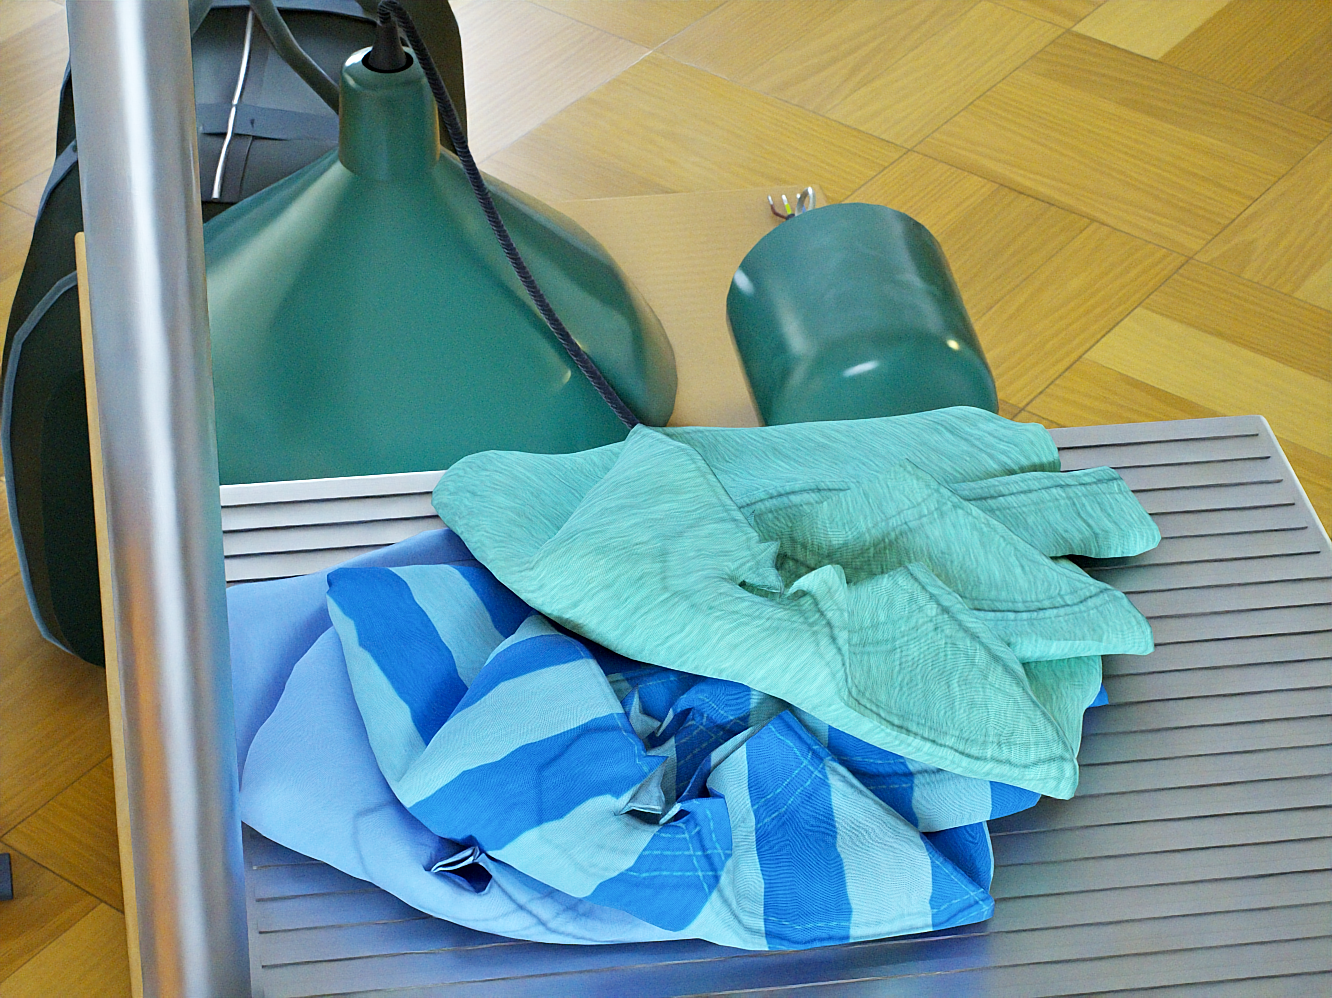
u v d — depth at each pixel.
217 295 1.528
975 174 2.542
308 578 0.837
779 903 0.748
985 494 0.876
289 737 0.775
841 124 2.596
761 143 2.567
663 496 0.812
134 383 0.664
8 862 1.849
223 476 1.500
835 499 0.843
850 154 2.559
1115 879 0.780
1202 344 2.364
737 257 1.696
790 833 0.759
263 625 0.817
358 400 1.486
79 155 0.655
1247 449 0.924
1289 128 2.617
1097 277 2.430
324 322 1.496
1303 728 0.829
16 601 2.078
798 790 0.766
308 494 0.890
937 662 0.797
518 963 0.750
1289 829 0.797
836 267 1.493
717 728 0.776
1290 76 2.684
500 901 0.746
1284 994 0.753
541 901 0.750
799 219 1.529
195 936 0.711
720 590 0.782
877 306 1.465
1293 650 0.852
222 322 1.517
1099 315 2.389
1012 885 0.777
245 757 0.785
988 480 0.884
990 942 0.763
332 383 1.489
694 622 0.776
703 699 0.778
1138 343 2.362
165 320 0.660
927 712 0.782
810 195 1.625
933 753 0.773
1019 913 0.771
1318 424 2.288
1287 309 2.405
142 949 0.720
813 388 1.455
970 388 1.466
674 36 2.700
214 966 0.715
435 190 1.514
